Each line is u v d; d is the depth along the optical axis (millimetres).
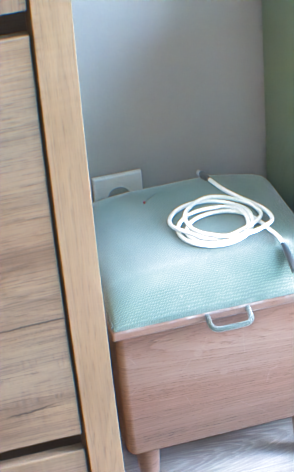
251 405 1902
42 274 1463
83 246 1458
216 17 1987
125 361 1776
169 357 1798
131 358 1776
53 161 1382
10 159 1365
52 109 1345
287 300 1803
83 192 1417
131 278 1756
